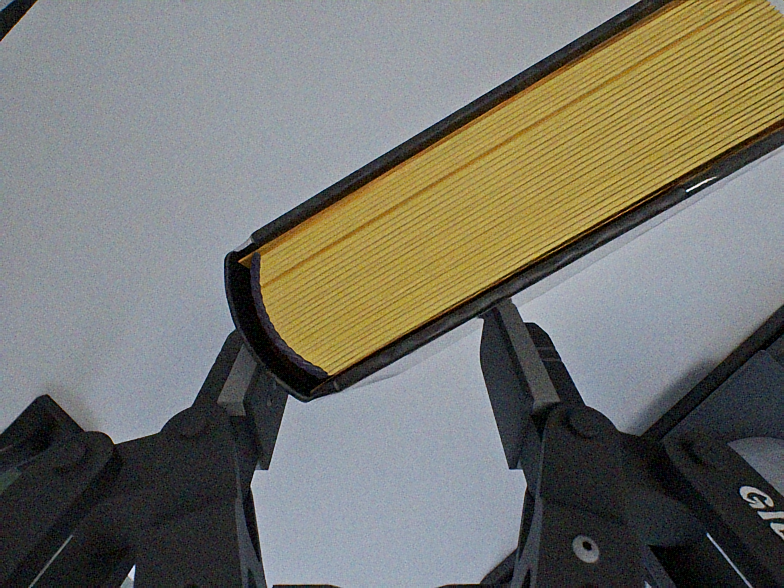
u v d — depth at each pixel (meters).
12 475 0.744
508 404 0.093
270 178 0.353
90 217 0.360
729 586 0.070
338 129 0.350
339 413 0.361
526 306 0.352
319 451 0.364
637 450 0.076
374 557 0.367
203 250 0.358
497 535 0.362
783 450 0.283
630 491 0.071
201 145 0.354
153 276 0.361
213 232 0.357
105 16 0.351
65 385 0.368
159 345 0.363
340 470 0.364
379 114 0.348
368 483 0.364
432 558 0.365
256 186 0.354
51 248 0.362
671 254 0.346
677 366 0.350
